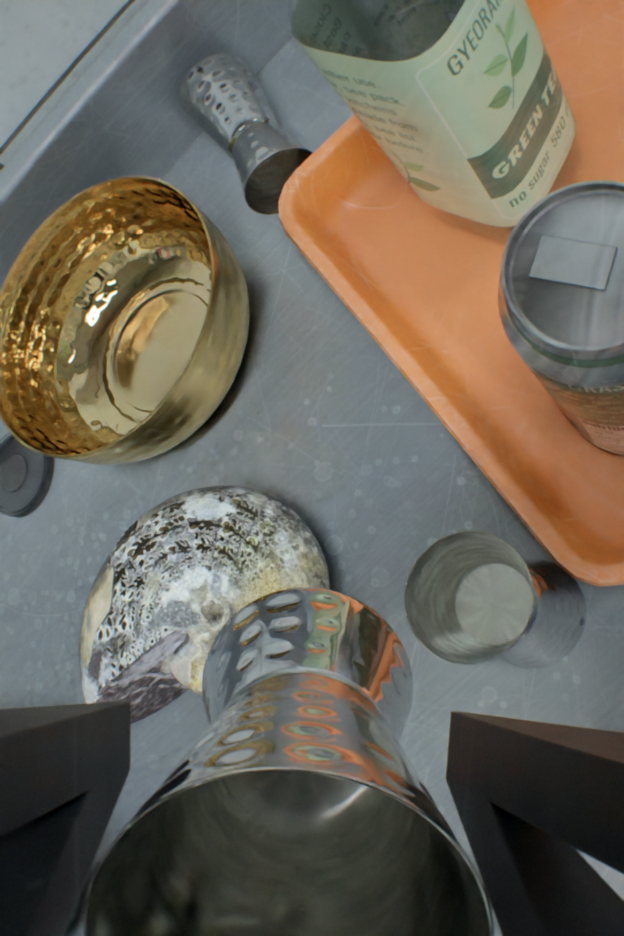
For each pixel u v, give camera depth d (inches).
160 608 15.04
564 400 11.00
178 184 19.71
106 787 4.15
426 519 15.14
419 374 14.44
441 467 15.20
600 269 9.49
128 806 16.84
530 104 12.43
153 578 15.31
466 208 14.33
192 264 18.65
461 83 10.93
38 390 18.76
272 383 17.26
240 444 17.32
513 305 9.89
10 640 19.29
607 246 9.50
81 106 17.37
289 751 3.64
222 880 4.93
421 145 12.59
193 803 5.11
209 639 14.85
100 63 17.29
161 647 14.94
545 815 3.28
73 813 3.73
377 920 4.58
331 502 16.09
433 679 14.46
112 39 17.77
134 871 4.05
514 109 12.13
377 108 12.03
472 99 11.28
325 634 6.12
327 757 3.67
